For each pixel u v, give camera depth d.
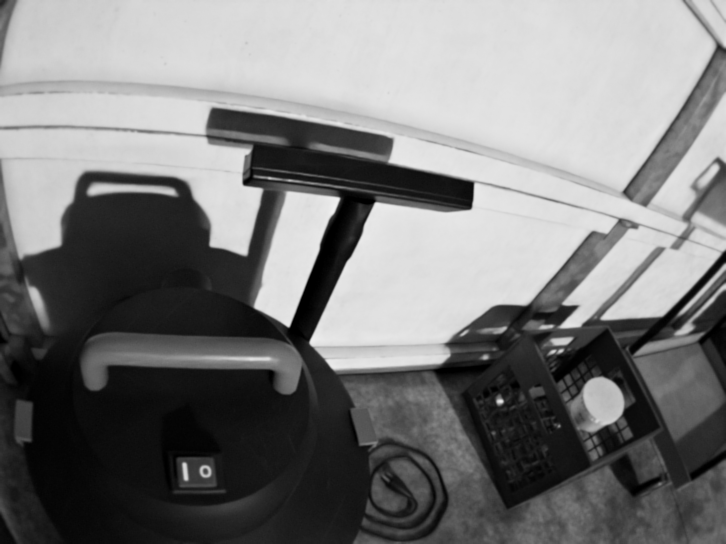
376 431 0.902
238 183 0.541
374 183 0.373
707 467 0.778
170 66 0.394
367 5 0.406
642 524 0.922
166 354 0.247
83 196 0.472
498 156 0.595
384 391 0.985
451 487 0.862
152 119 0.405
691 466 0.935
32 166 0.406
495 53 0.488
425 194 0.396
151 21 0.346
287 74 0.447
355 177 0.365
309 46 0.428
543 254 0.860
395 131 0.517
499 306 0.973
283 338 0.357
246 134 0.458
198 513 0.235
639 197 0.751
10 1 0.186
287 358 0.287
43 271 0.532
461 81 0.511
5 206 0.416
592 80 0.549
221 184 0.534
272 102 0.457
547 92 0.551
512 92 0.540
